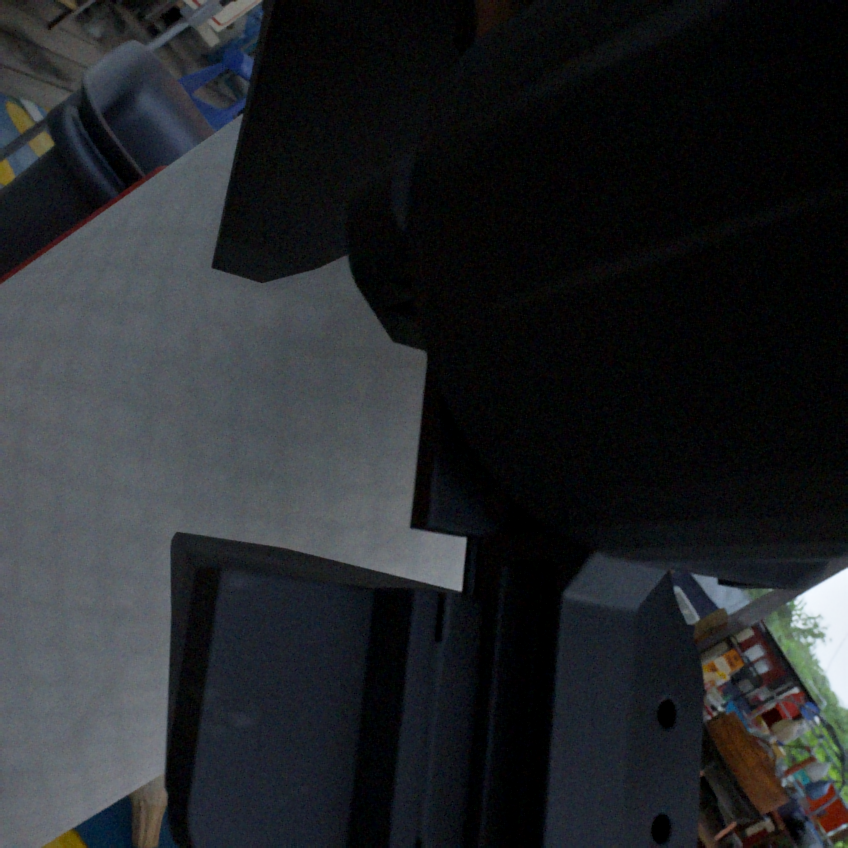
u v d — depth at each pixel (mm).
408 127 146
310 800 106
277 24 127
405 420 206
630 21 74
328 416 205
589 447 84
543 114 79
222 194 216
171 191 226
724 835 5999
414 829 104
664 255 70
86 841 379
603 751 102
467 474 105
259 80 137
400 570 225
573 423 83
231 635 103
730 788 5732
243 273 192
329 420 205
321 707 108
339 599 111
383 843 103
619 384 77
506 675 108
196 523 210
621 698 105
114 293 216
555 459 87
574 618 102
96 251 227
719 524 83
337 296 202
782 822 6594
